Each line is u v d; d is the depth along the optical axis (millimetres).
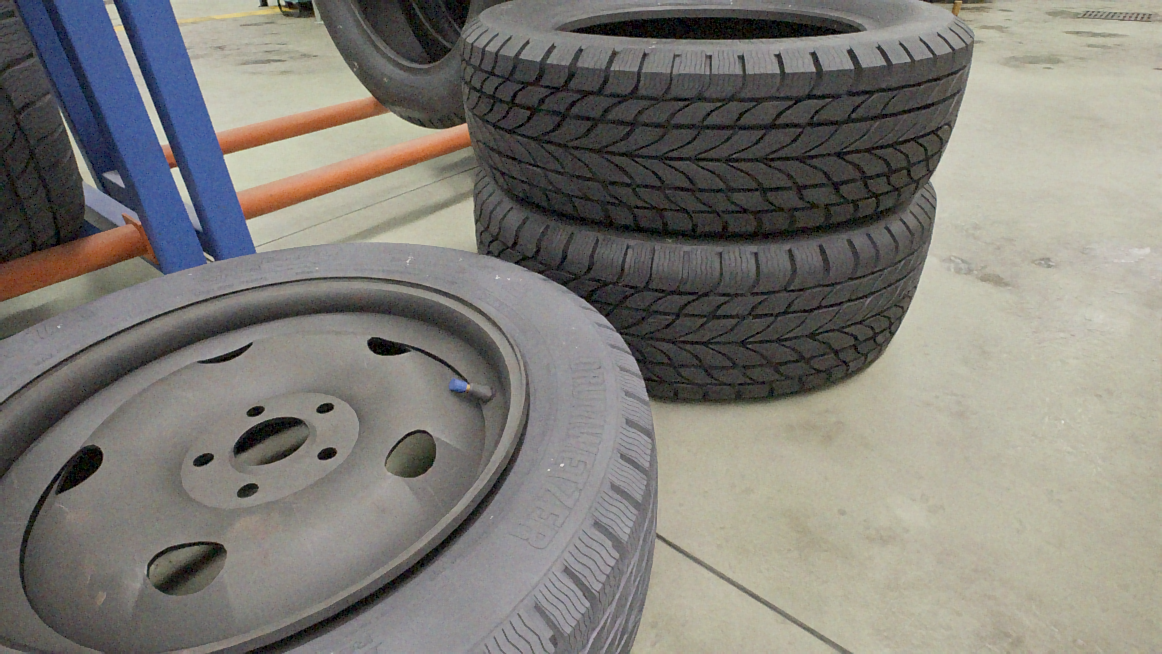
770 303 643
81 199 730
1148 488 623
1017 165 1404
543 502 385
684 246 641
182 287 628
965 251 1058
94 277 1038
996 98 1895
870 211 650
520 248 720
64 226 734
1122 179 1320
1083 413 716
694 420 718
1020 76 2133
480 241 824
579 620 341
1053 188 1286
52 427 514
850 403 738
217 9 4231
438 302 616
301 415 530
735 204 606
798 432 699
